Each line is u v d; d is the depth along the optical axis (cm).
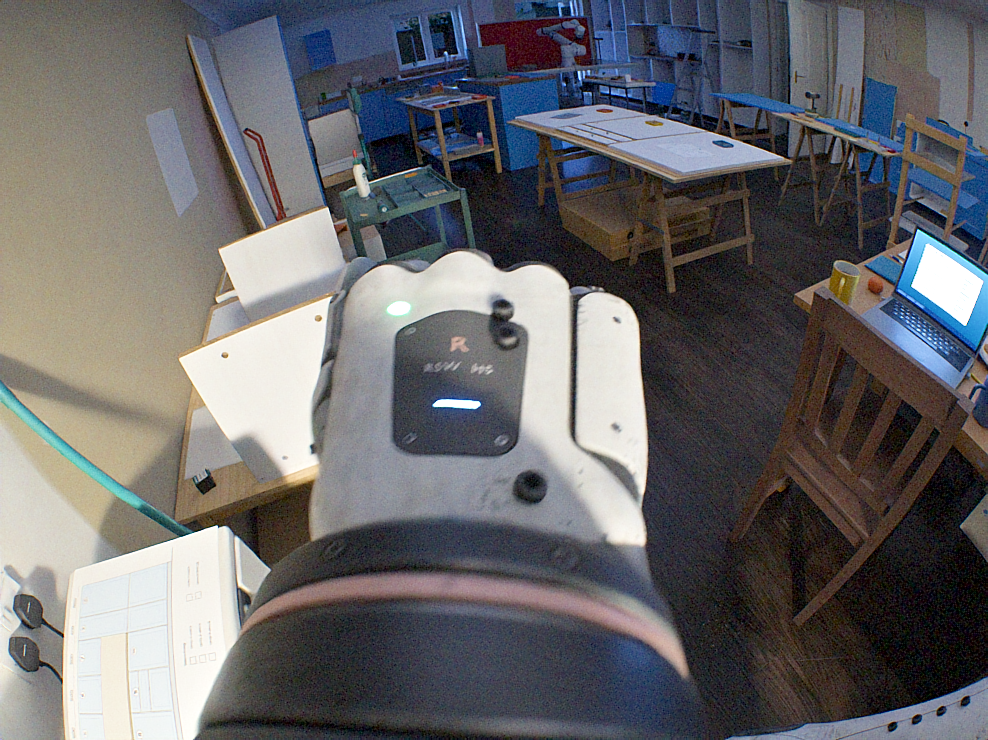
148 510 66.3
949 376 70.5
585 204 305.9
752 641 105.8
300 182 395.1
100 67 89.8
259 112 341.3
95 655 34.4
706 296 237.8
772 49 439.5
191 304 160.0
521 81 393.1
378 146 654.0
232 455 109.5
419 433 8.5
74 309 75.6
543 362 10.0
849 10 296.2
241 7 309.8
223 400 85.9
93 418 74.7
